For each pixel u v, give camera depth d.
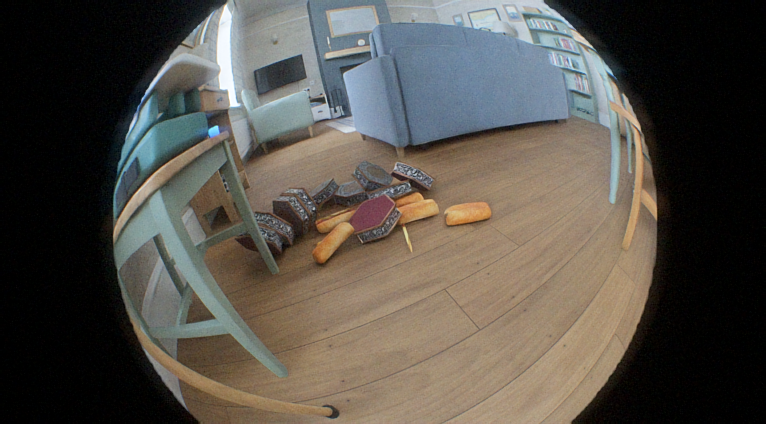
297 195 0.856
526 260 0.579
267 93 3.818
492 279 0.559
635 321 0.213
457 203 0.888
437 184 1.048
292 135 3.523
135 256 0.399
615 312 0.315
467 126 1.411
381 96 1.247
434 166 1.229
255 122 2.419
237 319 0.333
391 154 1.525
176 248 0.234
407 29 1.115
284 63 3.588
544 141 1.371
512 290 0.514
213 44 1.119
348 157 1.657
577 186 0.823
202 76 0.328
